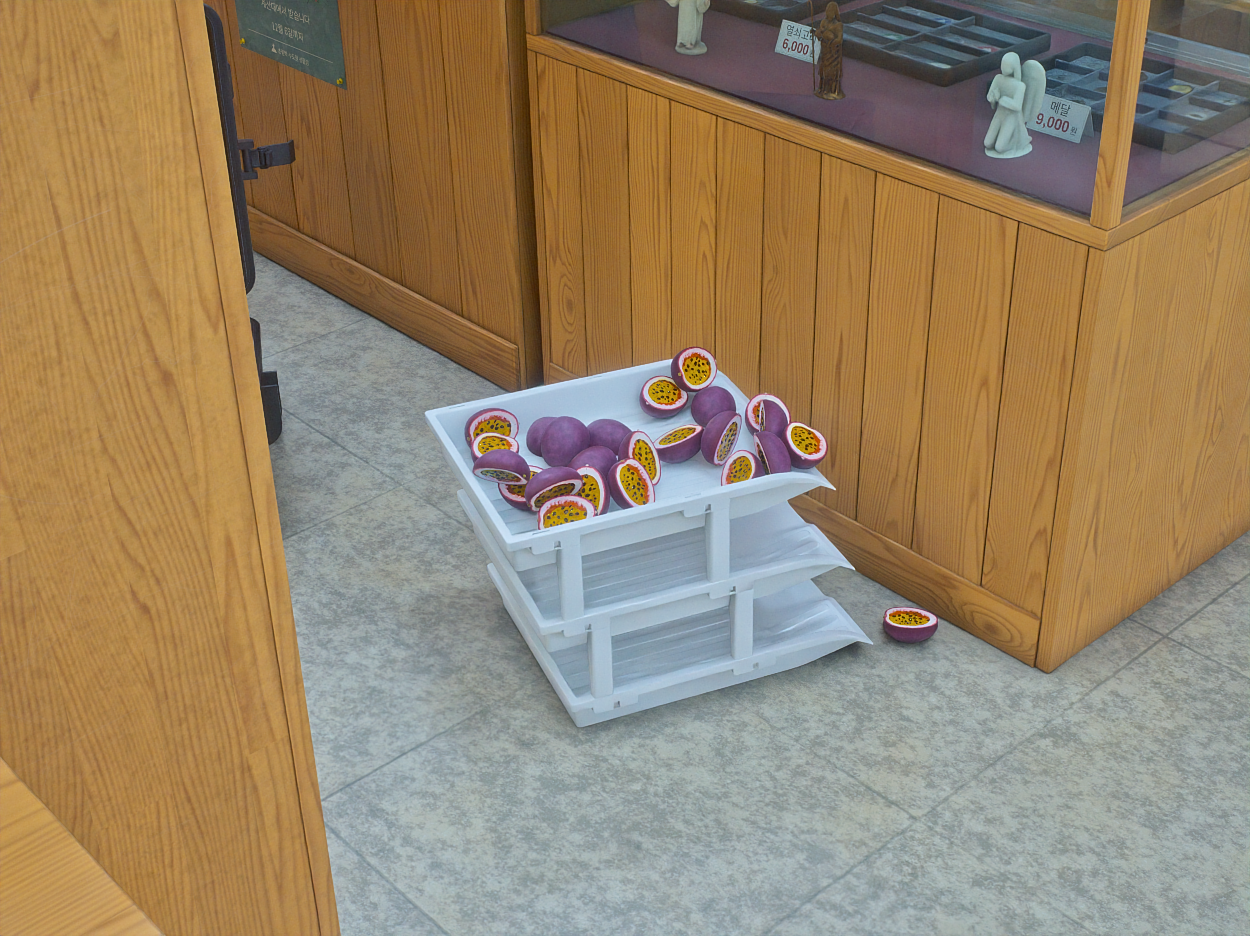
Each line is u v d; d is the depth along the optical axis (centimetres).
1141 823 179.7
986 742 190.9
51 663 85.1
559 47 225.0
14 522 80.7
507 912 171.2
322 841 102.8
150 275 80.6
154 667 89.5
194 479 86.7
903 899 171.5
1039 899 171.1
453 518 231.3
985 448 194.9
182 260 81.5
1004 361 188.4
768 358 216.9
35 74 73.2
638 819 181.9
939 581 208.0
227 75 241.4
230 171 249.3
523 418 203.2
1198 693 197.2
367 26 254.3
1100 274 174.4
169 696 90.9
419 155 256.6
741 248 213.1
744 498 186.9
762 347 216.9
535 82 231.4
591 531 179.5
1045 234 177.7
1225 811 180.9
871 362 203.5
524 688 200.6
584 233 235.7
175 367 83.4
